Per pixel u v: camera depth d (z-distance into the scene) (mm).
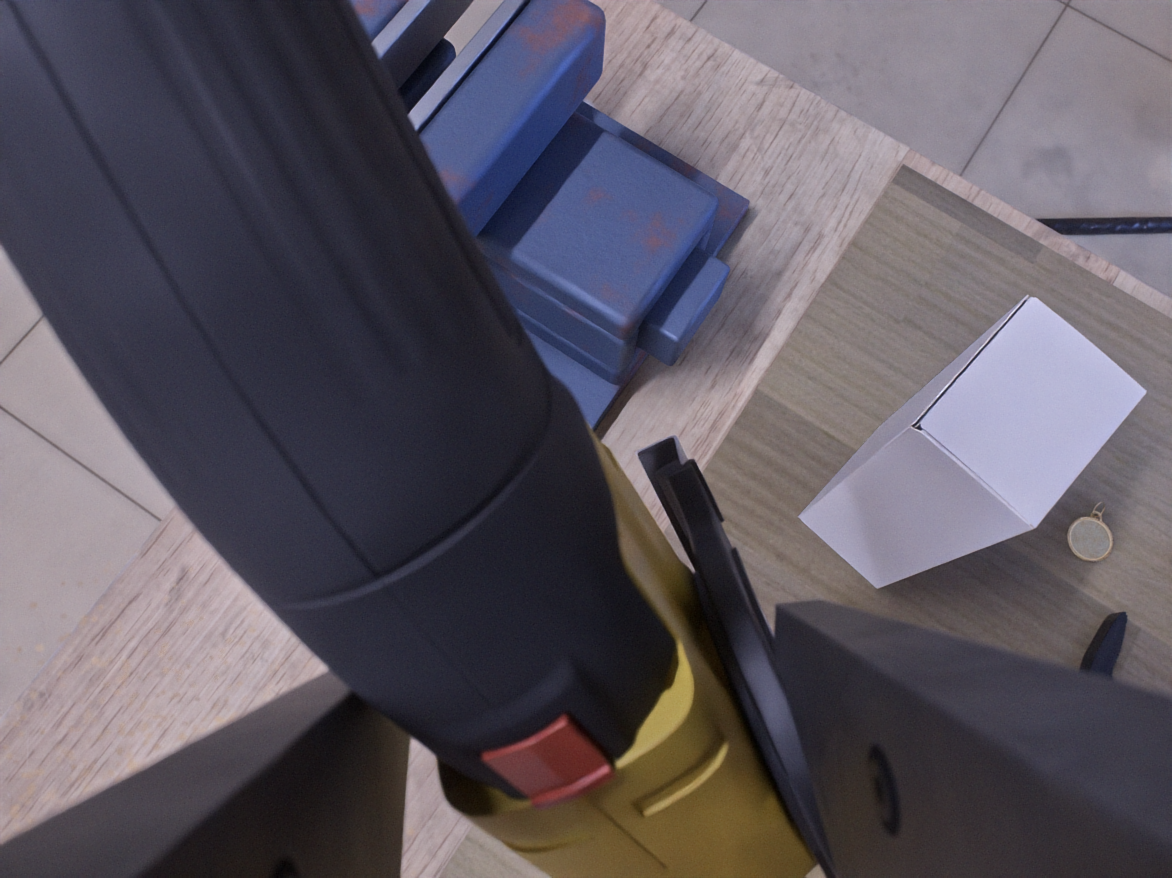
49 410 1303
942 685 79
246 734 93
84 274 79
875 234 435
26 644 1217
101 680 371
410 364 85
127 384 83
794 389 413
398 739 129
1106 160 1473
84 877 58
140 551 385
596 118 434
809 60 1503
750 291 427
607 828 127
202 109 77
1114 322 427
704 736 122
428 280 88
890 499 315
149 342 80
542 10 327
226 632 378
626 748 116
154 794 76
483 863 356
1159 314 429
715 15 1520
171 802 72
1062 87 1507
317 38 85
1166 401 418
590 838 128
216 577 383
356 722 109
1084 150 1476
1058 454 266
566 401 116
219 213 77
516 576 96
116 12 75
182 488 88
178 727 367
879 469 305
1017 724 66
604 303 338
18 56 75
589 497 106
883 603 389
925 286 429
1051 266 434
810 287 428
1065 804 54
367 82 89
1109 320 427
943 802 75
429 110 315
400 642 95
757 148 447
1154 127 1492
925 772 79
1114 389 272
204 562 385
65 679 371
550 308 363
